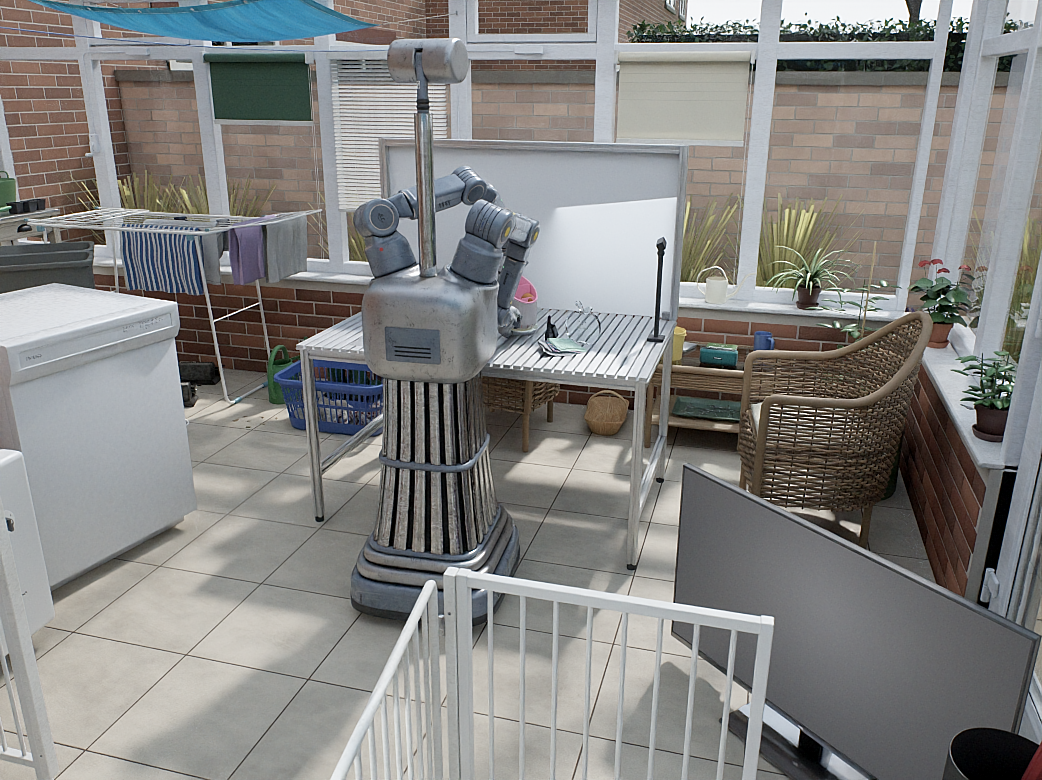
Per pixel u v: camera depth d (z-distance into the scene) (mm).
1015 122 2902
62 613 2709
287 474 3696
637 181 3320
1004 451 2401
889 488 3489
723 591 2295
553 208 3445
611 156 3318
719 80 3946
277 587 2860
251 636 2603
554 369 2811
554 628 1514
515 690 2378
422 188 2414
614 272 3458
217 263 4428
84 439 2760
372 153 4501
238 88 4594
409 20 4121
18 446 2575
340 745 2174
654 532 3235
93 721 2249
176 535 3186
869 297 4083
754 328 4160
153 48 4677
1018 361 2557
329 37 4395
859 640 1946
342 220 4712
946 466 2932
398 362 2458
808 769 2088
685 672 2457
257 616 2702
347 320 3381
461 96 4303
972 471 2580
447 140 3448
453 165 3505
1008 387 2425
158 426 3017
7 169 5205
